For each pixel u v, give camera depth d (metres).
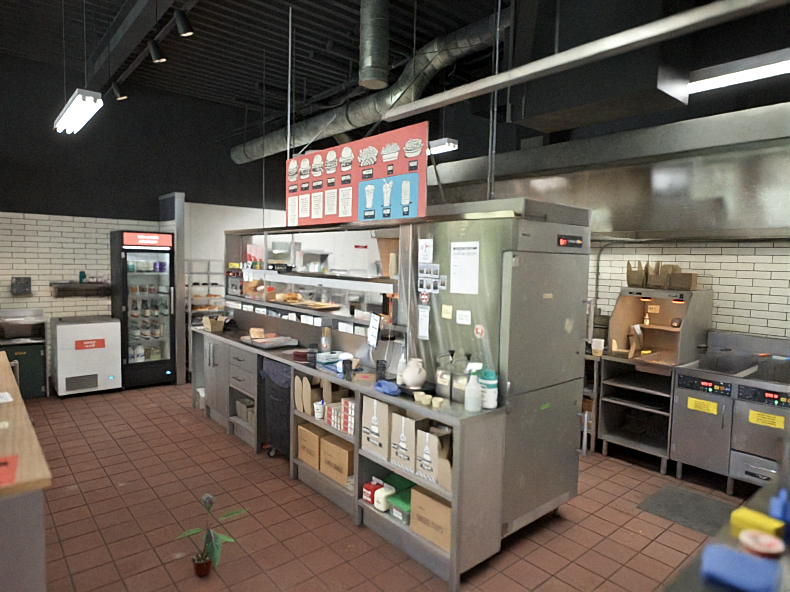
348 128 5.259
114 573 2.628
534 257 2.776
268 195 7.800
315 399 3.590
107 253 6.412
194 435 4.656
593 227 4.107
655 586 2.626
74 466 3.922
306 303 4.600
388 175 3.402
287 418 3.901
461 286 2.914
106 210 6.370
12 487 1.668
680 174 3.564
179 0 4.340
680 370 3.866
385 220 3.414
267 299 4.917
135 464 3.987
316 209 4.113
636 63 2.679
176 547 2.873
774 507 1.570
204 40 5.200
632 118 4.882
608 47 1.995
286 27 4.822
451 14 4.549
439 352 3.068
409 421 2.787
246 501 3.429
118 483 3.651
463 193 5.121
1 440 2.044
